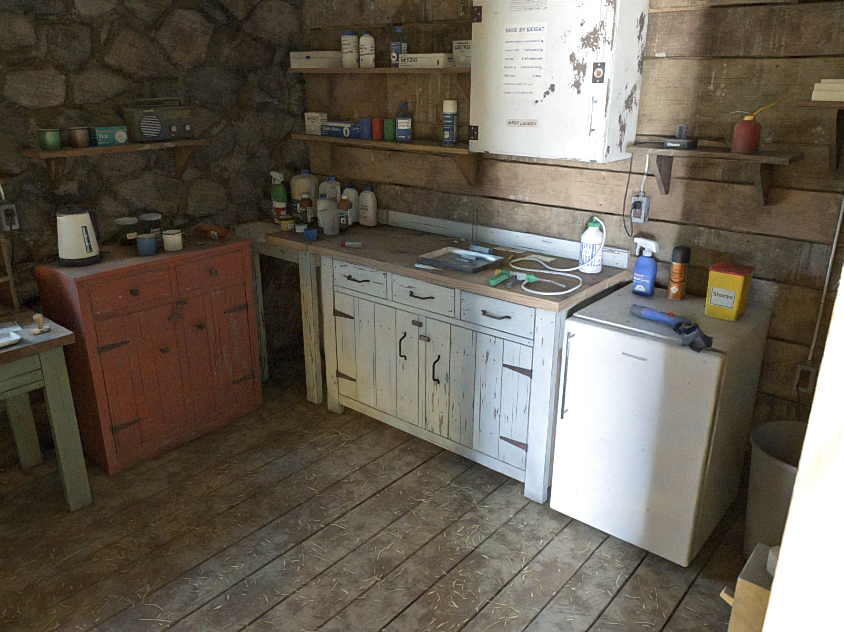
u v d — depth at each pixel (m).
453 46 3.001
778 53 2.330
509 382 2.756
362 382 3.356
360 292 3.196
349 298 3.258
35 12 2.766
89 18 2.933
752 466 2.388
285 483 2.956
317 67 3.488
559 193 3.007
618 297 2.668
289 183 3.936
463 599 2.306
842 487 0.299
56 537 2.614
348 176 3.835
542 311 2.563
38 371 2.537
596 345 2.387
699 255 2.683
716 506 2.536
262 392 3.794
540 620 2.218
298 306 4.209
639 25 2.523
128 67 3.084
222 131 3.545
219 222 3.662
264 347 3.873
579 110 2.547
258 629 2.183
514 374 2.729
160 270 2.971
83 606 2.277
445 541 2.592
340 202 3.561
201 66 3.383
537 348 2.622
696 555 2.517
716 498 2.504
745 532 2.489
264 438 3.318
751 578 0.548
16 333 2.550
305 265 3.407
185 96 3.347
